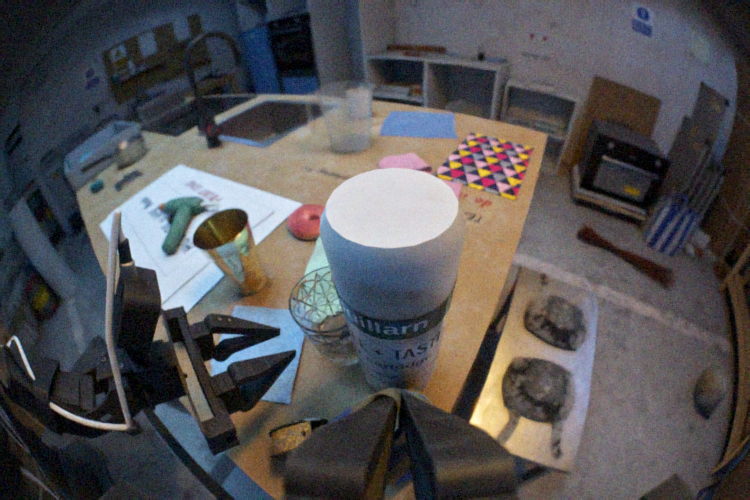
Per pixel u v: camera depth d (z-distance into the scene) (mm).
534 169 655
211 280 443
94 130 2032
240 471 694
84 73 1576
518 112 2305
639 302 1303
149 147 1034
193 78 715
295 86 2813
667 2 853
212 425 160
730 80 778
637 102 1637
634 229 1738
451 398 304
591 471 771
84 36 1275
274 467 251
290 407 302
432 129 838
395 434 114
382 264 130
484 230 503
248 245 368
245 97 1376
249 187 650
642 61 1416
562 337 693
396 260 128
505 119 2294
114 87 2027
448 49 2297
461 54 2198
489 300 397
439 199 150
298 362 345
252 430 280
